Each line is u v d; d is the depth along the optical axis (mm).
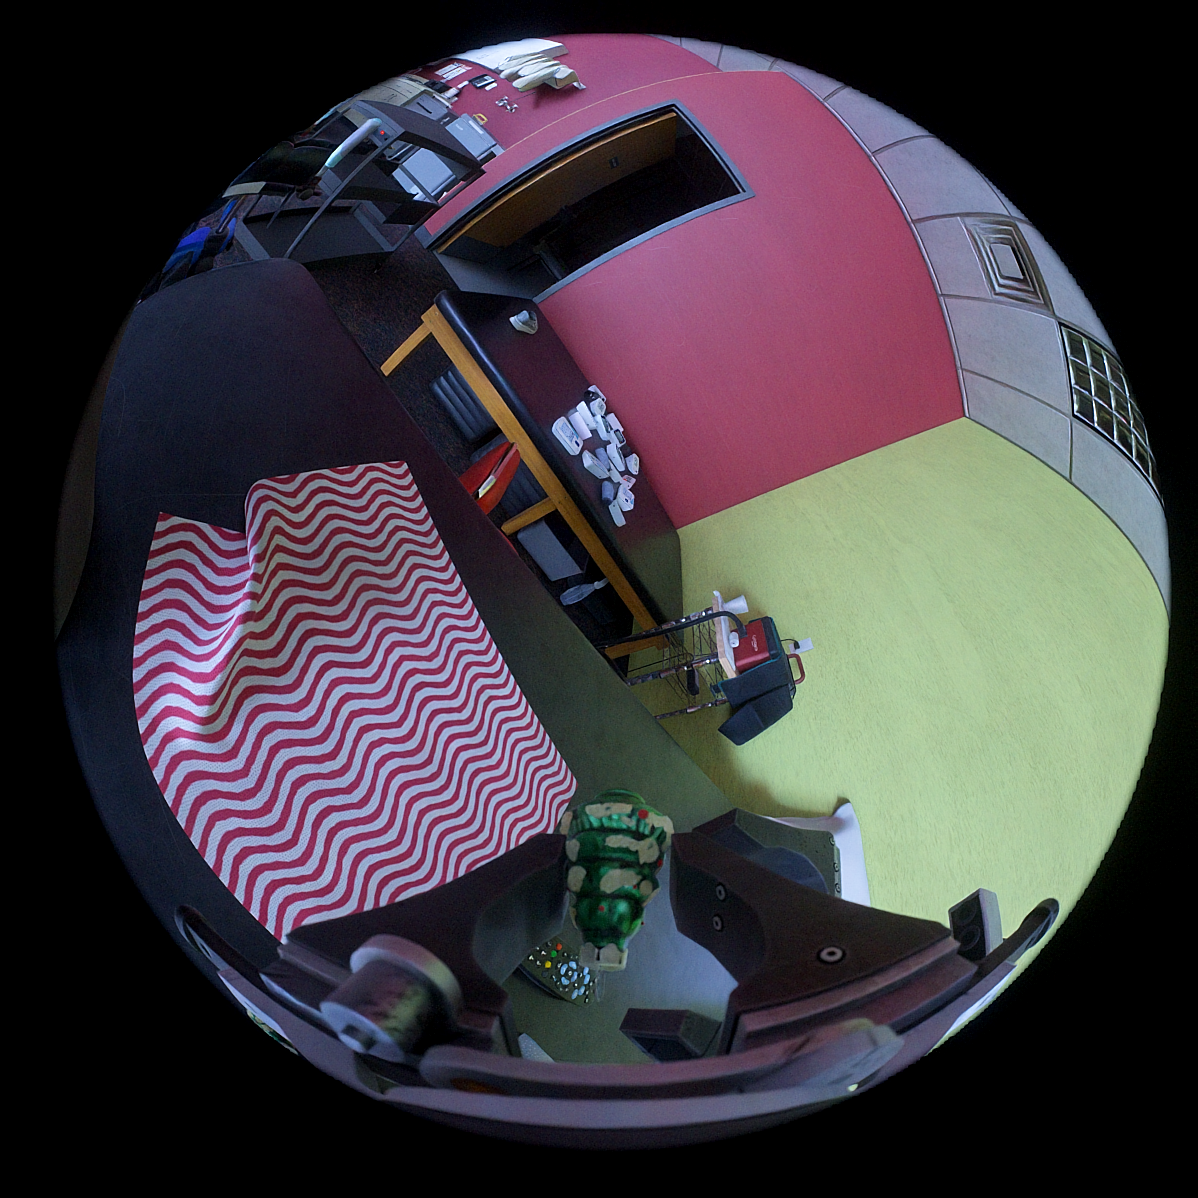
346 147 194
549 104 1467
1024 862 493
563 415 1710
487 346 1262
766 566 2294
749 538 2602
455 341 1242
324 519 294
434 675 360
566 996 267
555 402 1679
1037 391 1108
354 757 251
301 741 216
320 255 894
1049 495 1214
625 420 2710
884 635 1484
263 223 564
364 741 265
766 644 1435
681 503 3091
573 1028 266
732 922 64
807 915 52
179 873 80
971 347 1568
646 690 2088
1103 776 378
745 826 127
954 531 1578
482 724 392
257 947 99
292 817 184
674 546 2736
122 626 106
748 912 60
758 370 2328
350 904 185
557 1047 231
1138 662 401
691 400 2549
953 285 1336
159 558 143
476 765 361
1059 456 1140
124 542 113
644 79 1173
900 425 2334
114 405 80
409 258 1698
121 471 106
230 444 211
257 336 232
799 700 1529
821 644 1667
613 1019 318
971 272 1070
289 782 194
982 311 1223
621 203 4395
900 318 1819
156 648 131
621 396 2596
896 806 969
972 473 1730
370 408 377
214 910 88
